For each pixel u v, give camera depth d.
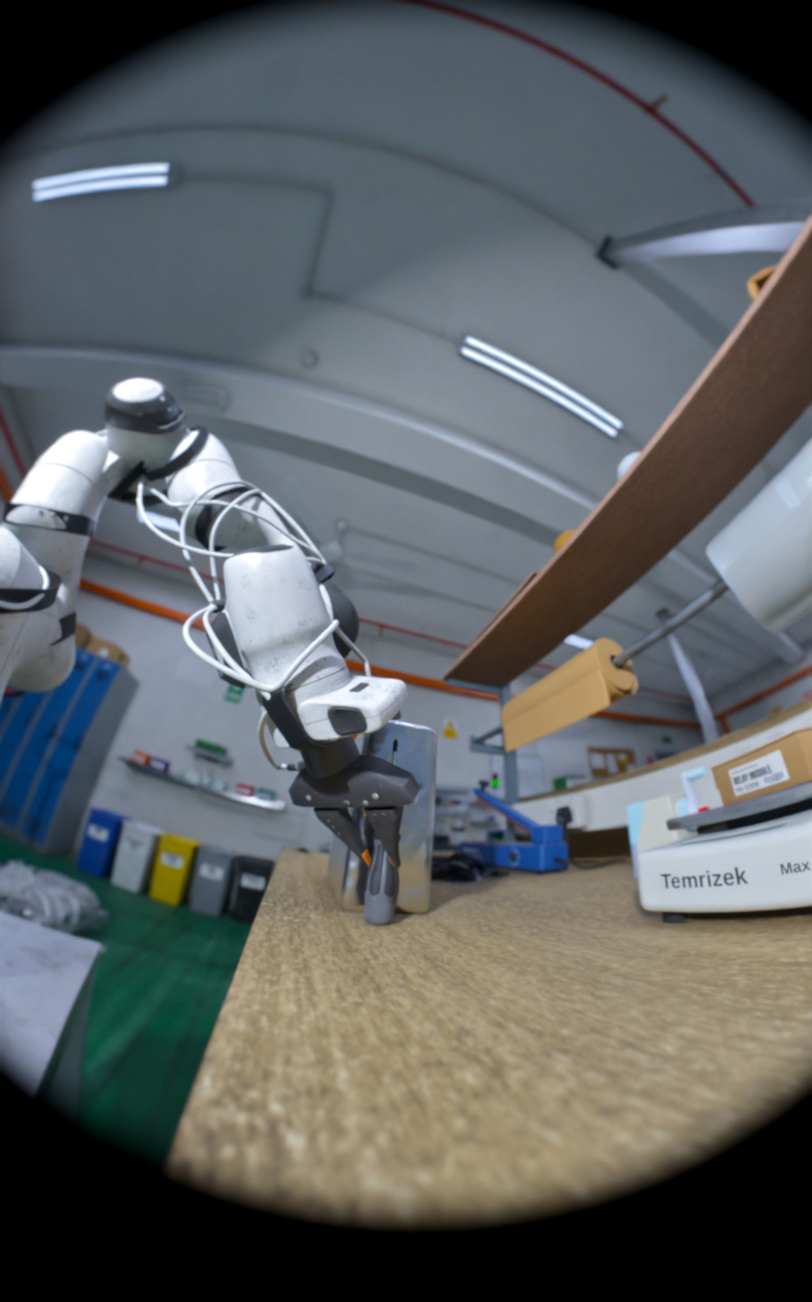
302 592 0.251
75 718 1.816
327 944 0.164
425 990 0.112
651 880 0.186
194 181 0.708
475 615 3.580
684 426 0.442
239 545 0.404
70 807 1.525
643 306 1.196
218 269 1.147
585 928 0.193
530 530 2.616
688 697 5.329
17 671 0.181
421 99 0.502
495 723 3.881
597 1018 0.070
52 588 0.195
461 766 3.379
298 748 0.233
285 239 1.072
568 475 2.176
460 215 0.990
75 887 0.759
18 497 0.198
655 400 1.621
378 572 3.143
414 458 1.918
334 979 0.115
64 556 0.249
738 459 0.459
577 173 0.720
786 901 0.087
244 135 0.568
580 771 3.834
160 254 0.992
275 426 1.756
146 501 0.406
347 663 3.602
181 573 3.316
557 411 1.817
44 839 1.197
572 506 2.085
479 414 1.902
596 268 1.100
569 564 0.746
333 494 2.465
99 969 0.517
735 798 0.225
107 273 0.977
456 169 0.789
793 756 0.170
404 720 3.500
